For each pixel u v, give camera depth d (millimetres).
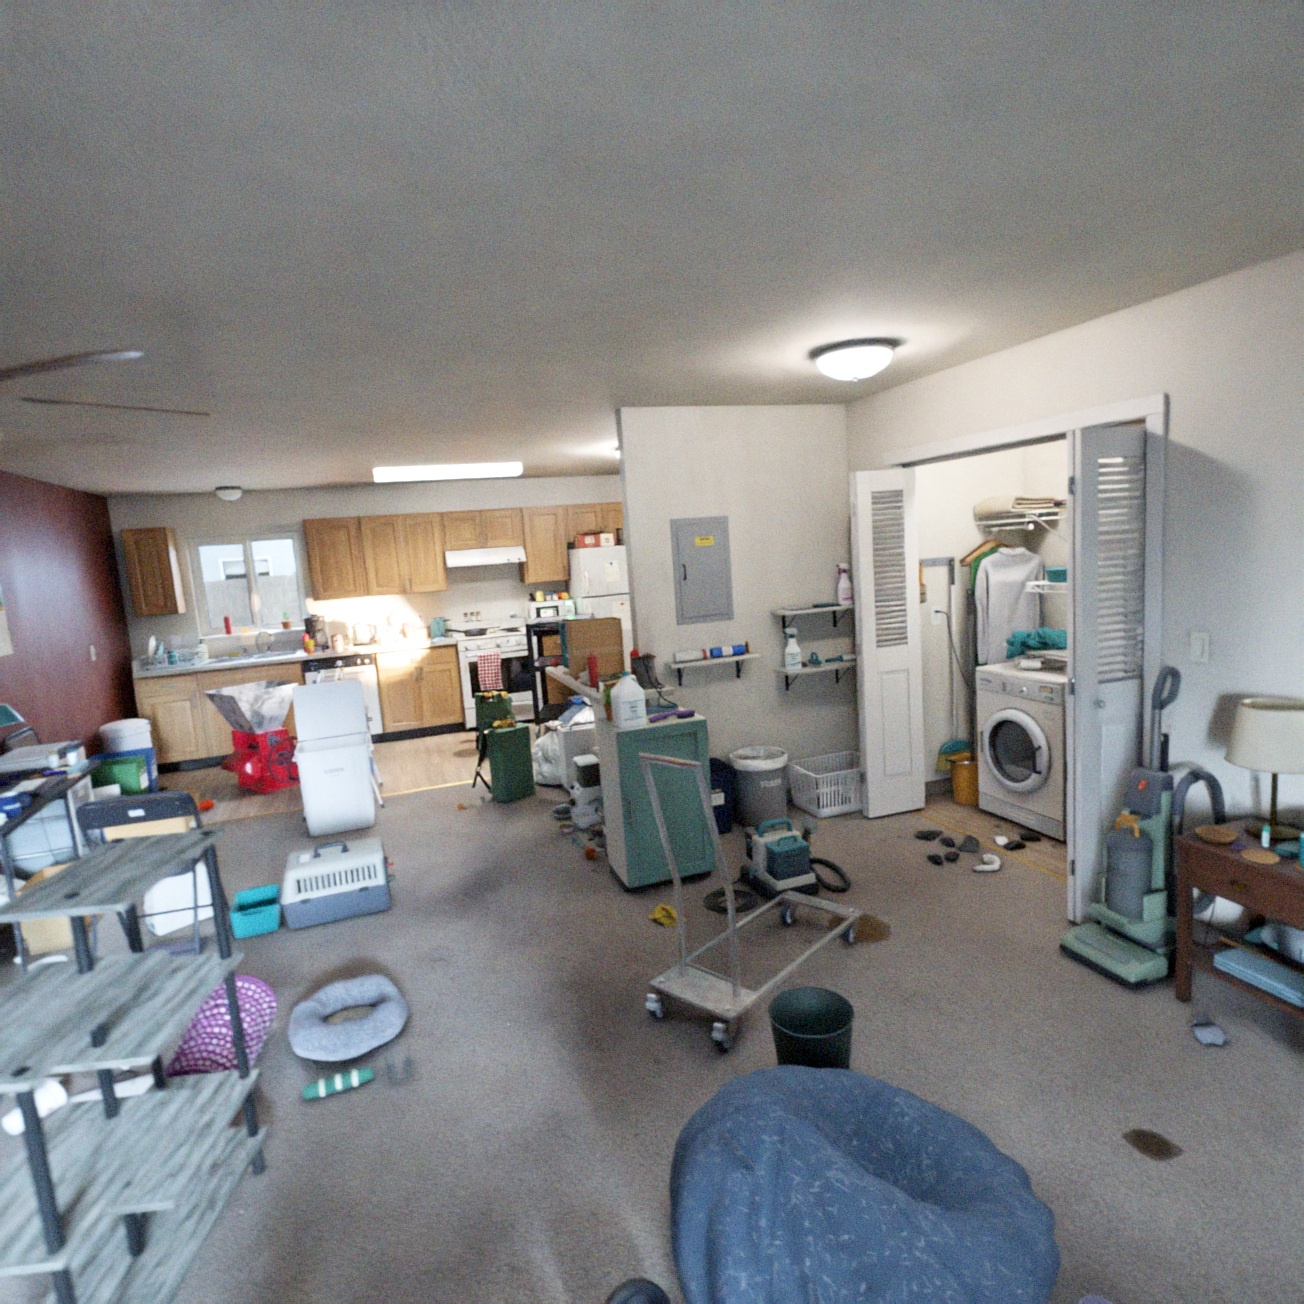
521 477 8106
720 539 4712
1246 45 1355
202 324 2436
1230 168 1851
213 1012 2663
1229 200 2048
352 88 1289
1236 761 2595
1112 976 2857
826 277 2429
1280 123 1647
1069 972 2943
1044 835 4216
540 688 7871
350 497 7729
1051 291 2764
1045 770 4101
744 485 4736
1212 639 2907
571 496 8437
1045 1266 1566
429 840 4827
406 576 7663
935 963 3069
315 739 5886
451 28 1161
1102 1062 2450
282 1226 2065
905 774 4665
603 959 3283
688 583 4673
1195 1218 1892
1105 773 3197
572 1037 2773
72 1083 2724
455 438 5136
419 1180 2184
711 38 1228
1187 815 3078
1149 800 2878
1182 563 2982
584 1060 2644
